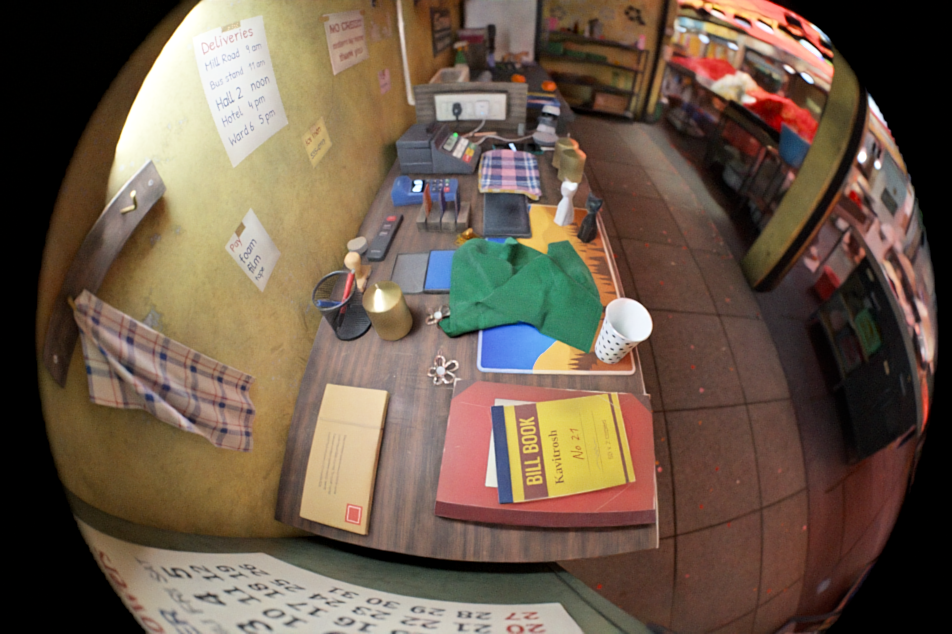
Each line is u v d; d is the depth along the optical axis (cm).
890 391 56.8
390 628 14.6
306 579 20.3
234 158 26.0
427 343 51.9
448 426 42.3
